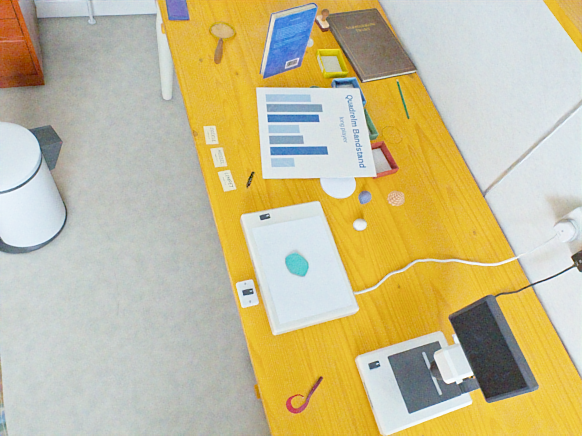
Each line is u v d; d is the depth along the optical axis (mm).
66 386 1617
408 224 1305
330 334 1110
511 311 1243
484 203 1398
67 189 1956
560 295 1236
